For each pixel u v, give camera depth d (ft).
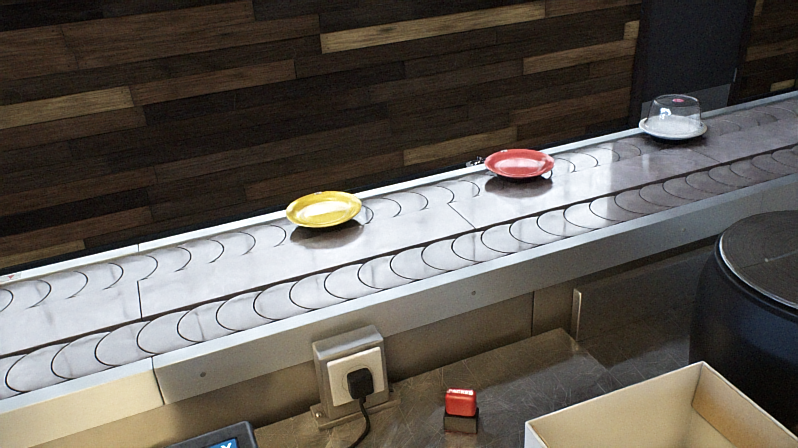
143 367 3.053
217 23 9.941
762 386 2.916
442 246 3.875
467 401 3.179
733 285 2.964
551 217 4.103
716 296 3.079
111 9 9.300
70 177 10.072
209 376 3.176
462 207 4.270
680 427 3.000
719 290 3.062
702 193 4.257
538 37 12.231
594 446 2.827
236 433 2.857
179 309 3.471
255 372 3.271
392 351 3.617
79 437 3.088
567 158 4.889
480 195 4.408
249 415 3.423
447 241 3.923
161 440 3.276
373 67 11.207
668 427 2.965
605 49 12.892
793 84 15.414
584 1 12.264
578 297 3.848
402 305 3.453
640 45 13.044
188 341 3.226
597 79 13.138
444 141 12.396
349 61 10.979
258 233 4.163
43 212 10.127
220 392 3.290
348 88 11.196
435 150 12.403
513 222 4.109
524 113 12.804
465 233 3.998
